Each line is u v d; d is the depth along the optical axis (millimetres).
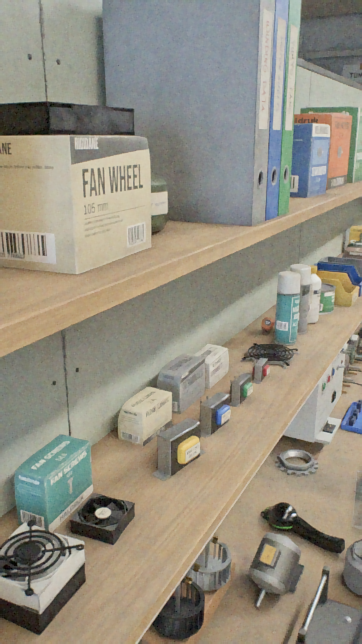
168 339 1084
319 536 1341
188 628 1060
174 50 706
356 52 4774
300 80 1582
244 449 884
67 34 712
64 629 560
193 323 1176
